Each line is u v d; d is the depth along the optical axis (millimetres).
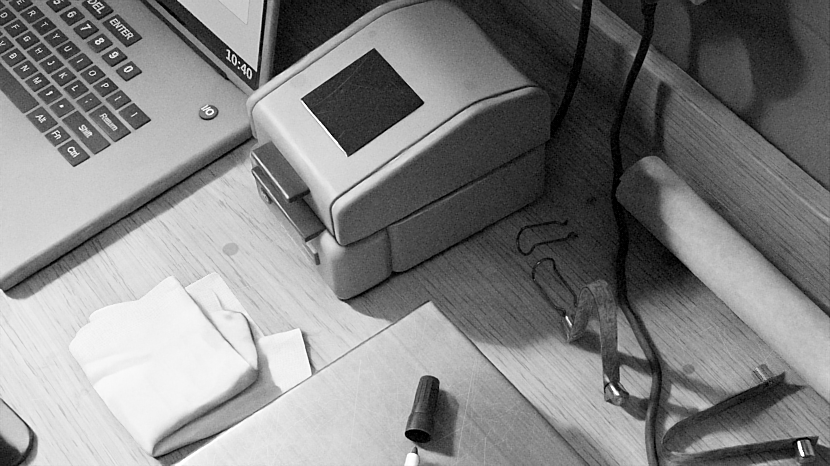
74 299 1026
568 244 1030
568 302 1001
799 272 1004
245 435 853
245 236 1050
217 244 1048
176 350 971
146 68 1130
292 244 1044
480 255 1029
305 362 980
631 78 1023
